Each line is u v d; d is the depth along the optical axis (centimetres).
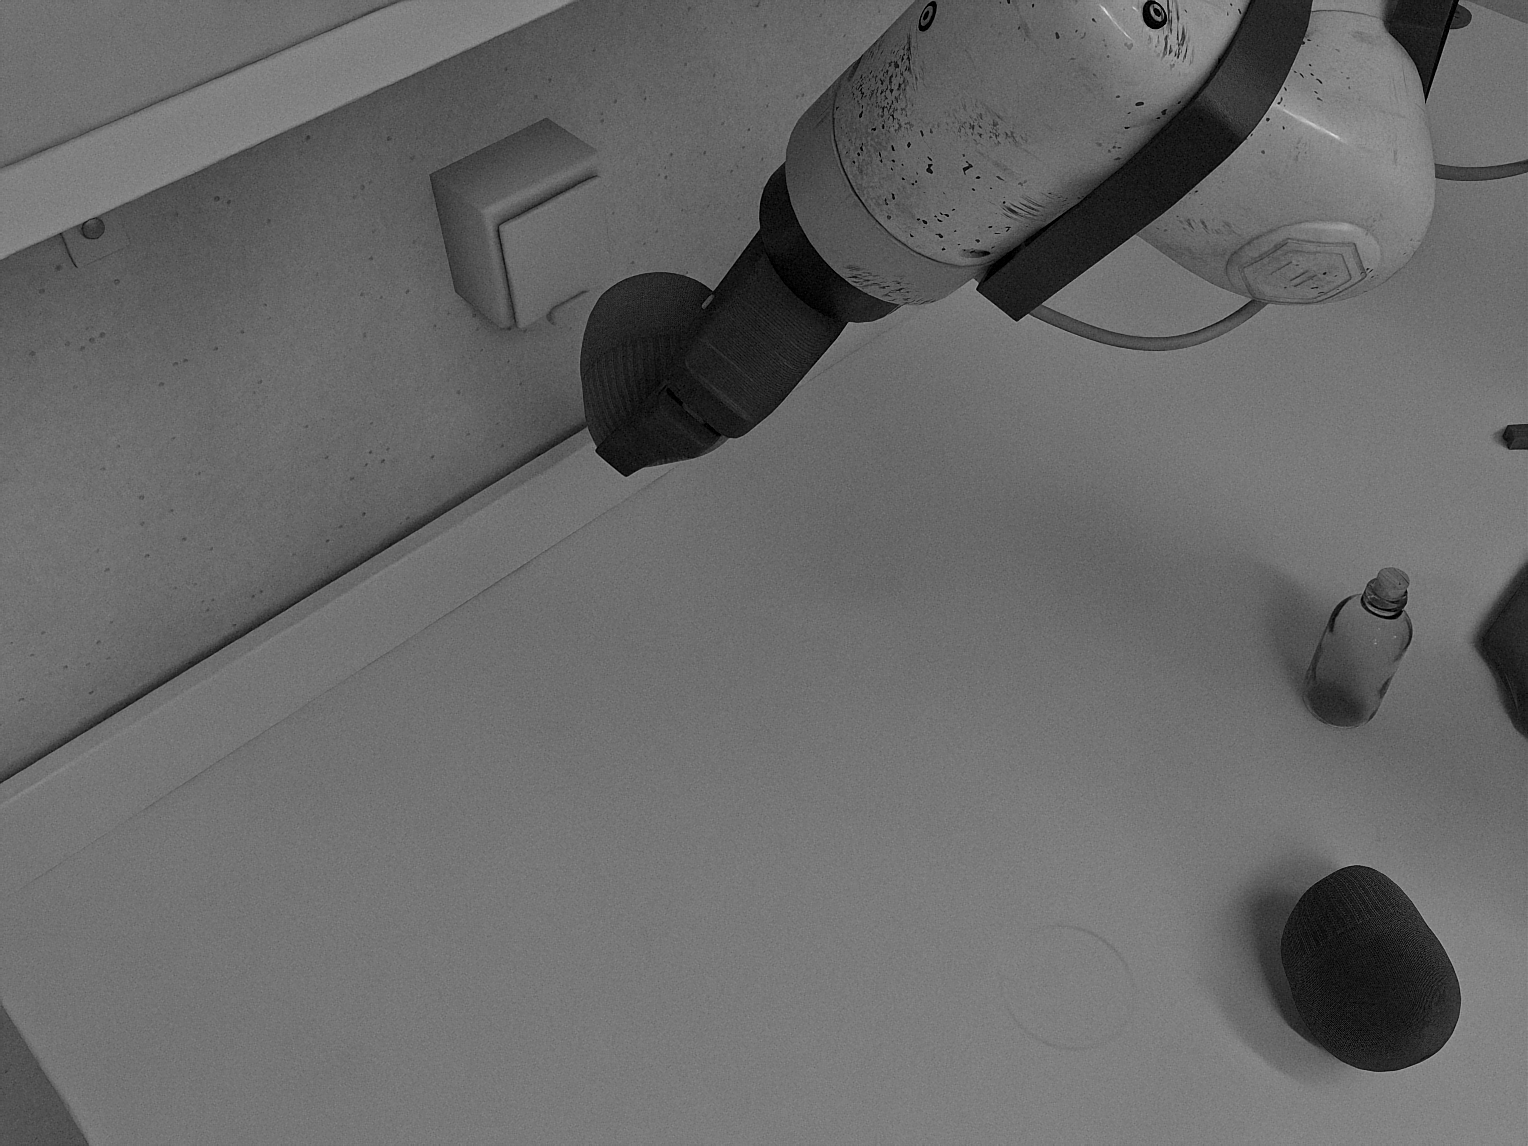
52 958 71.4
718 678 81.6
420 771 78.0
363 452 78.1
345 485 78.6
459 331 78.1
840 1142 64.9
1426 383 96.1
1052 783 76.8
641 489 91.2
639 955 70.9
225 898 73.3
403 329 75.3
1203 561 86.5
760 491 90.9
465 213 70.3
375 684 81.8
